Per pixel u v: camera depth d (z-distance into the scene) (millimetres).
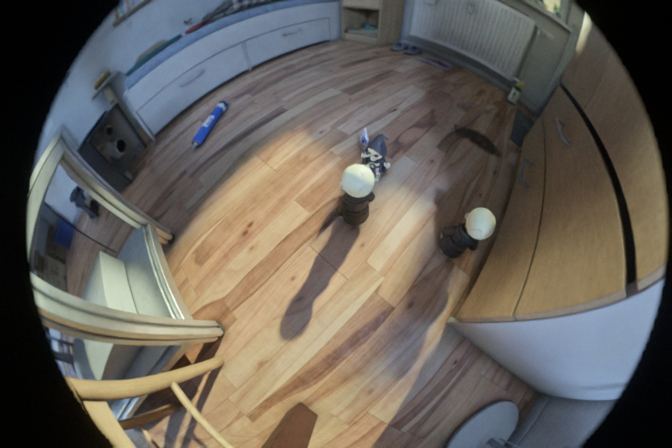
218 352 378
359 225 522
